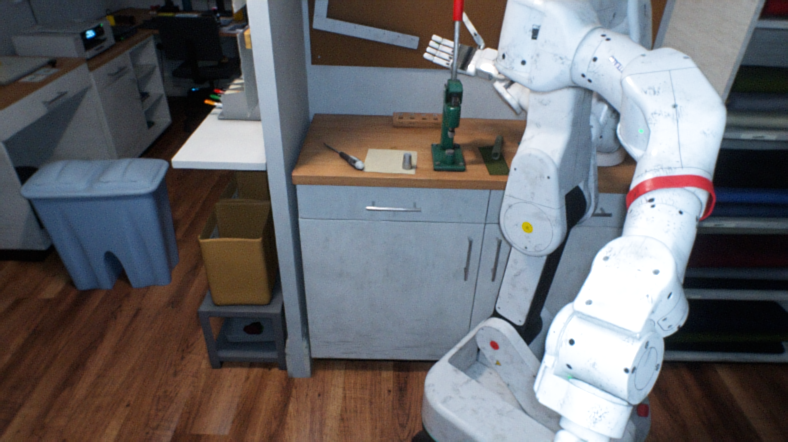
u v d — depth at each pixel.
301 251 1.825
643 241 0.535
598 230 1.657
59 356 2.044
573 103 1.045
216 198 3.100
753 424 1.892
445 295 1.809
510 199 1.174
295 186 1.677
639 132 0.690
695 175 0.574
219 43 3.482
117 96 3.068
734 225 1.711
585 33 0.742
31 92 2.329
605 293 0.524
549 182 1.087
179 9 4.140
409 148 1.680
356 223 1.637
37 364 2.006
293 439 1.778
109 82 2.976
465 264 1.732
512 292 1.360
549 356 0.554
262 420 1.836
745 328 1.994
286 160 1.521
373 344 1.944
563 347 0.542
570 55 0.753
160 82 3.659
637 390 0.511
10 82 2.350
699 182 0.570
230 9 4.143
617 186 1.532
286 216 1.585
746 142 1.980
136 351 2.081
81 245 2.222
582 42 0.745
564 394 0.533
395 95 1.885
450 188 1.533
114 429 1.783
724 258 1.820
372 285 1.781
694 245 1.871
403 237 1.668
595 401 0.507
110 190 2.088
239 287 1.835
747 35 1.356
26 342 2.098
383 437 1.797
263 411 1.868
